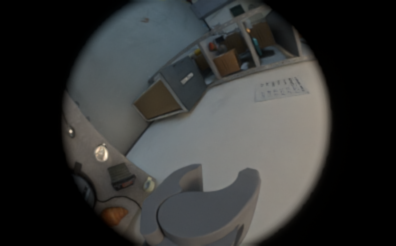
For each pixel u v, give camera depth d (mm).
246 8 2086
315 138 204
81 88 710
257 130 385
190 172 117
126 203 314
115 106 1027
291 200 154
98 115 868
